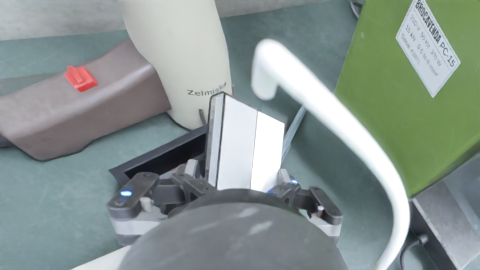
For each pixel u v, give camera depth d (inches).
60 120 10.95
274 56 2.43
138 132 13.54
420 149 13.70
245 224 3.98
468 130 11.33
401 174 15.69
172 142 12.36
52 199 11.97
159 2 9.12
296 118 16.38
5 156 11.73
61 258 11.73
